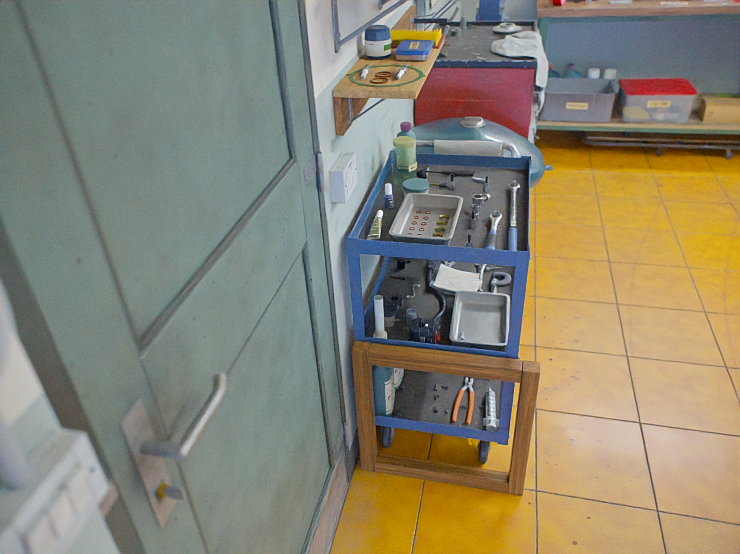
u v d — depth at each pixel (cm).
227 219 92.5
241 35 92.1
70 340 59.1
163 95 73.1
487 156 188.7
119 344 66.8
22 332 52.9
